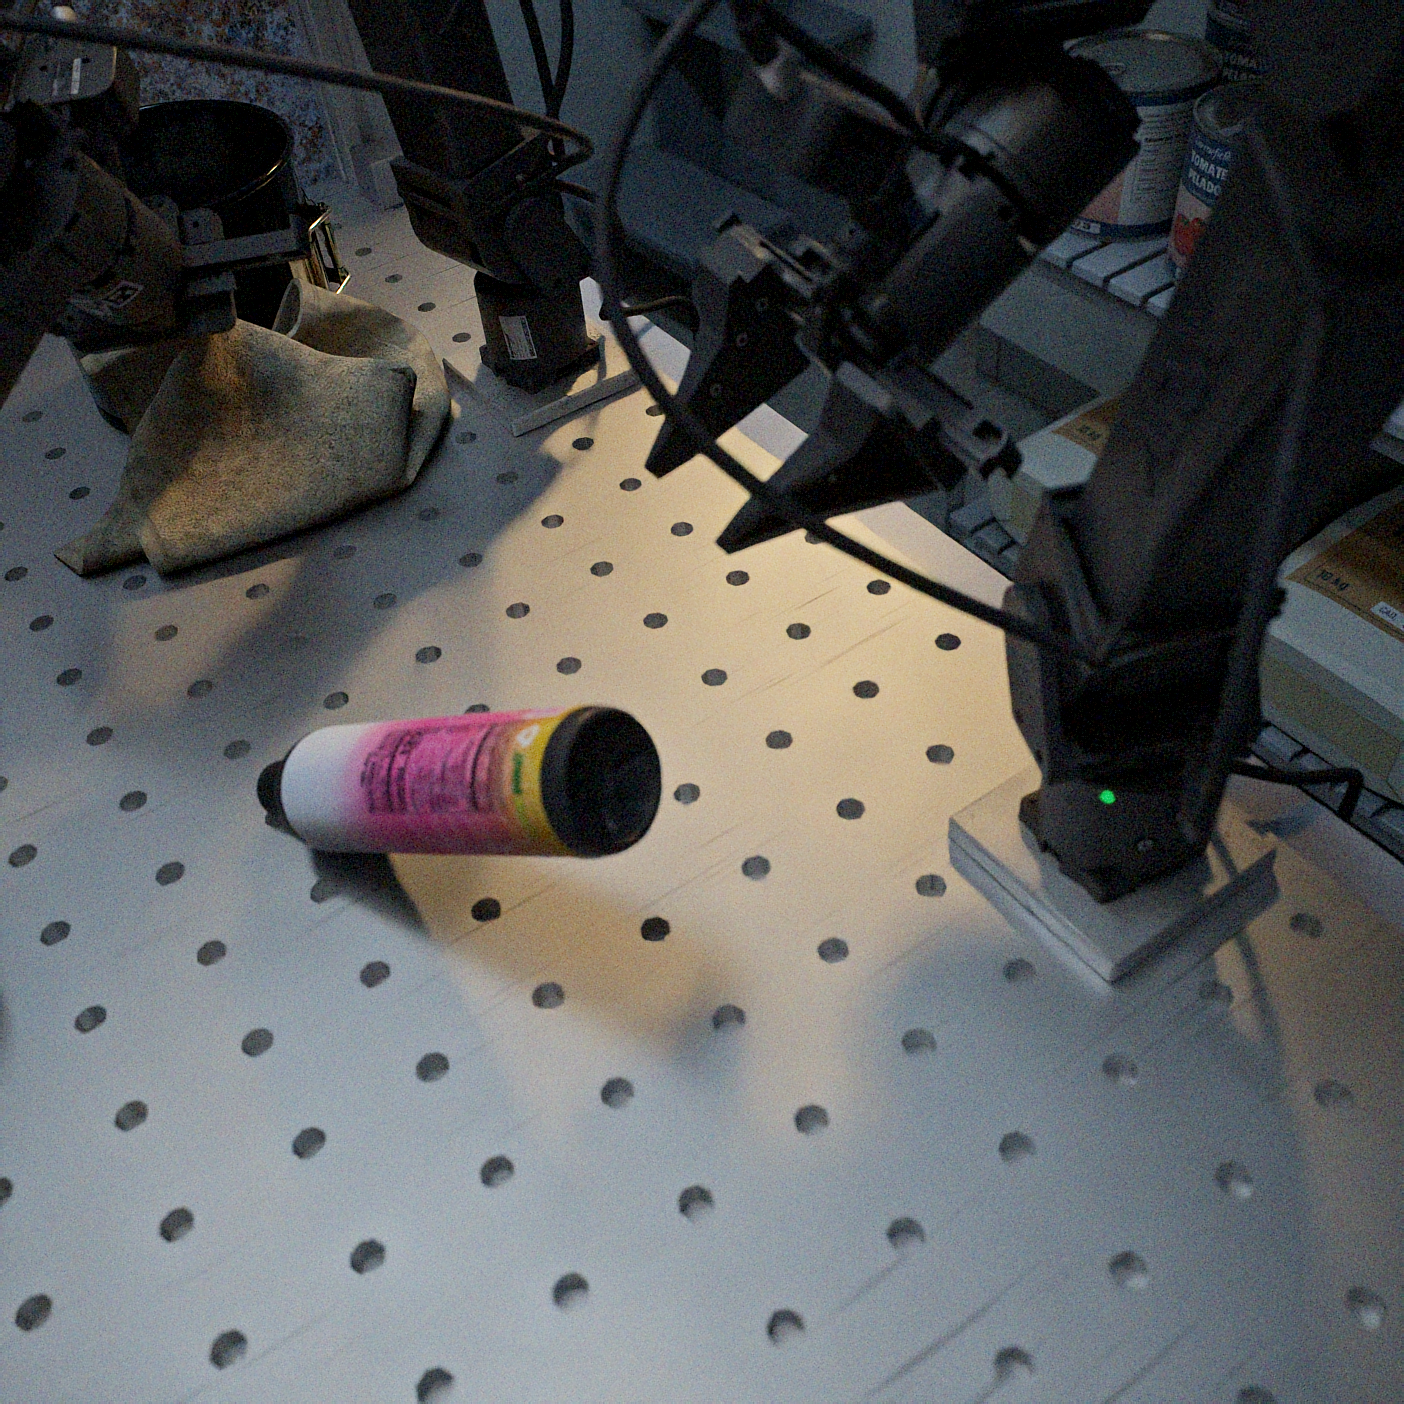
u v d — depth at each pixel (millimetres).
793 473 470
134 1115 512
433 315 893
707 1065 498
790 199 2174
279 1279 455
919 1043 510
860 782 586
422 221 730
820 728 610
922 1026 502
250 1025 525
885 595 668
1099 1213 449
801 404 2221
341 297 787
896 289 463
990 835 546
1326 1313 422
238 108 816
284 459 736
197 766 623
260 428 749
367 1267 467
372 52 658
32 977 548
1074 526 447
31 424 838
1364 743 1336
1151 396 373
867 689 633
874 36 2086
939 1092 483
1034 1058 489
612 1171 472
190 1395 431
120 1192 481
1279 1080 476
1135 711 503
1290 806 563
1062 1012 501
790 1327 443
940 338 477
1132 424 388
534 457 772
